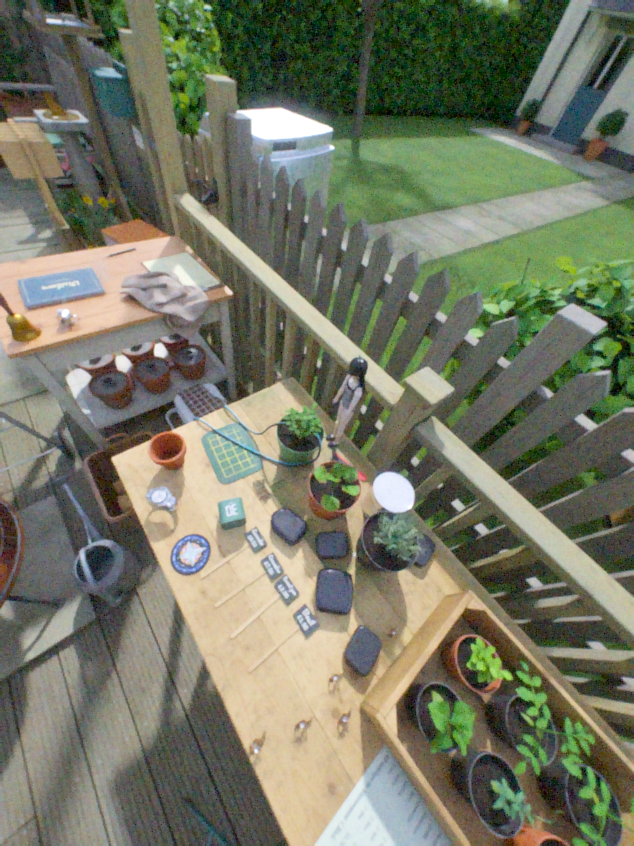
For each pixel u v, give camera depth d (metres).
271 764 0.524
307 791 0.512
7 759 0.944
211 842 0.905
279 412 0.963
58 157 2.623
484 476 0.714
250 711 0.559
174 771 0.975
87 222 2.497
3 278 1.147
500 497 0.687
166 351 1.781
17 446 1.514
